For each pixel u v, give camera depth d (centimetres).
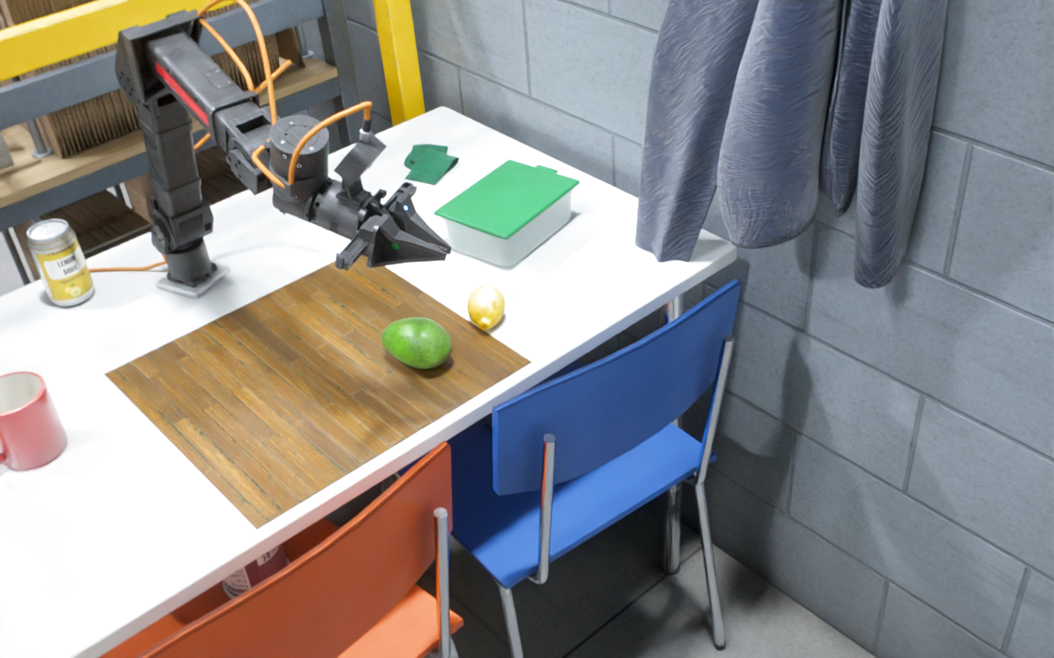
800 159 136.5
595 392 139.3
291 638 119.8
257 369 152.5
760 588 209.6
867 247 142.6
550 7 182.4
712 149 152.7
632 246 171.2
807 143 135.7
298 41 214.6
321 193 125.1
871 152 131.0
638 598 209.4
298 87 207.9
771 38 129.1
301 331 158.8
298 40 214.5
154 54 134.5
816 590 200.3
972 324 147.5
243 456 138.8
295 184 121.2
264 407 146.0
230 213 186.5
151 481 136.5
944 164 139.5
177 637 108.7
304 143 116.7
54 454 140.0
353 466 136.2
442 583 136.3
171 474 137.2
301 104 209.9
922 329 154.3
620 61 175.7
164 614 122.6
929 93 133.5
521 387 148.3
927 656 185.4
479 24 199.0
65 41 167.5
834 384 172.5
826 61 131.1
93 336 161.1
